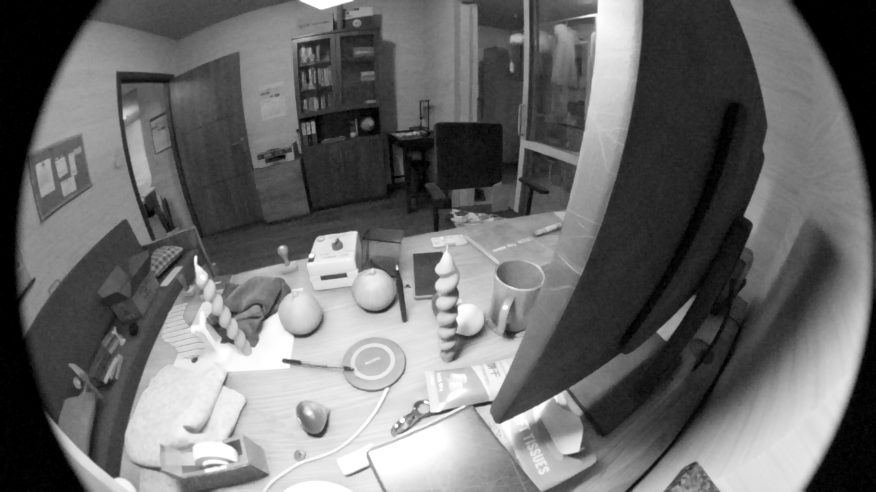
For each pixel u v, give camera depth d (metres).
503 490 0.113
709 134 0.072
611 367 0.328
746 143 0.067
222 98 1.766
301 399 0.304
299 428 0.265
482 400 0.304
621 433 0.246
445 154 1.402
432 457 0.135
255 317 0.392
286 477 0.202
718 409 0.169
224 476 0.154
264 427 0.254
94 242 0.609
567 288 0.091
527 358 0.127
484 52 3.619
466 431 0.151
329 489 0.190
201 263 1.359
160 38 0.839
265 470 0.194
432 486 0.117
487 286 0.527
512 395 0.151
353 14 1.844
